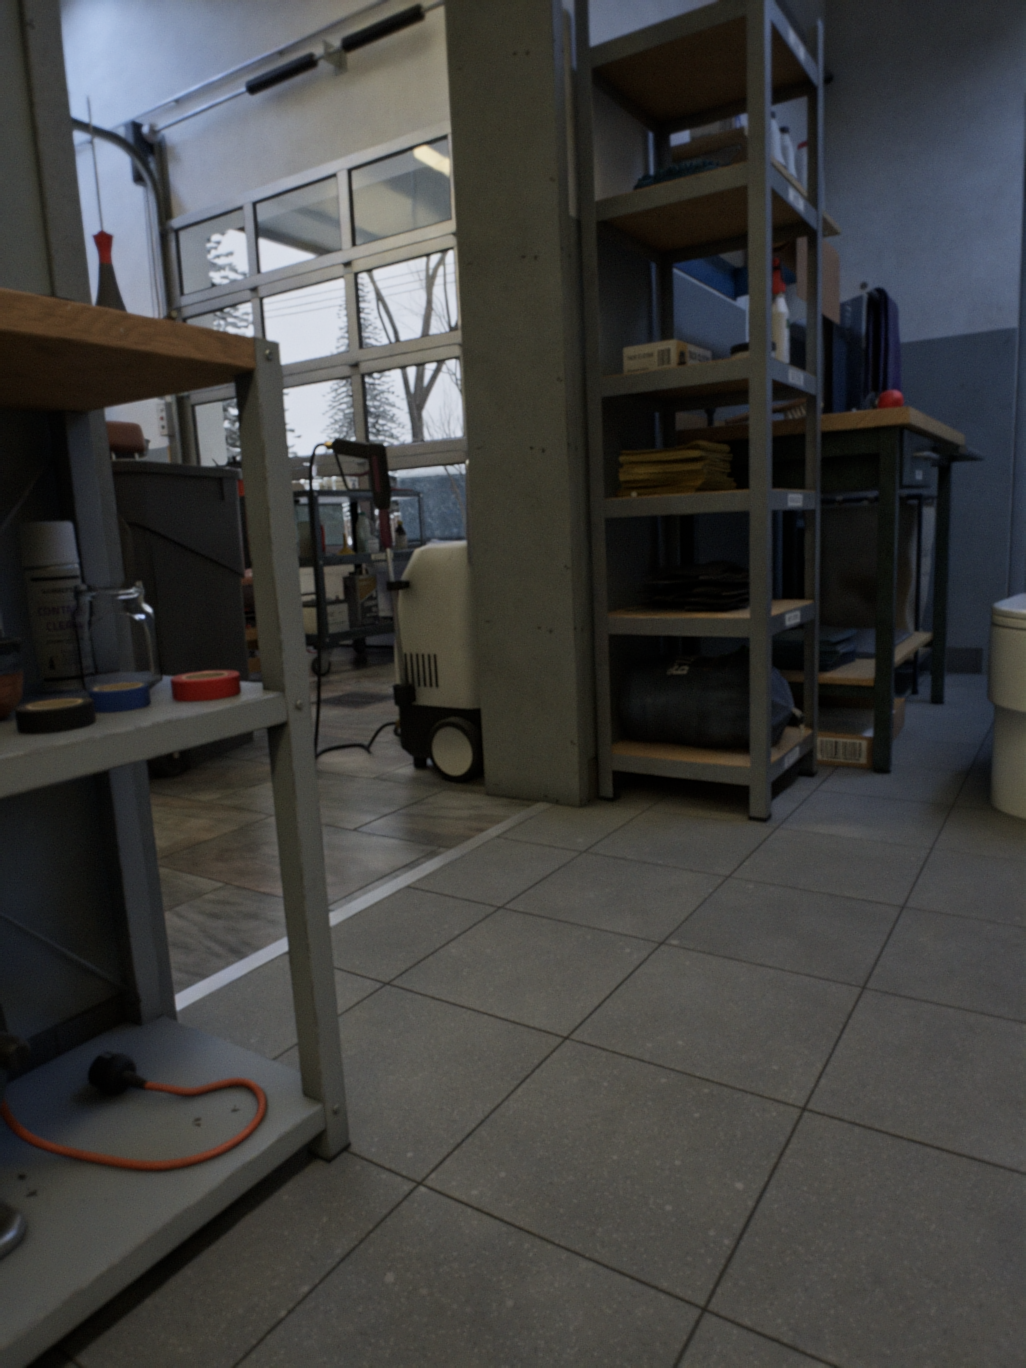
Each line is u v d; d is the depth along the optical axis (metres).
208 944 1.460
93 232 6.000
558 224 1.867
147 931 1.083
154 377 0.805
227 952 1.428
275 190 5.024
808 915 1.465
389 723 2.577
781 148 2.712
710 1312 0.735
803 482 2.263
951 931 1.383
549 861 1.759
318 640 2.517
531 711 2.111
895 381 3.362
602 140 2.016
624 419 2.183
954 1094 0.994
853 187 3.508
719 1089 1.025
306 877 0.882
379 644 5.174
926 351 3.471
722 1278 0.767
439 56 4.384
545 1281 0.772
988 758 2.335
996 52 3.183
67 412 0.963
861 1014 1.165
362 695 3.717
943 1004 1.180
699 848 1.790
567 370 1.923
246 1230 0.845
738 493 1.835
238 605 2.853
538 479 1.995
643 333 2.246
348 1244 0.823
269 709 0.832
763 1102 0.998
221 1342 0.725
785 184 1.811
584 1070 1.074
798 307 3.138
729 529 2.843
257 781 2.447
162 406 5.811
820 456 2.132
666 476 2.025
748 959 1.328
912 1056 1.069
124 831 1.050
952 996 1.197
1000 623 1.838
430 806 2.150
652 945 1.386
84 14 5.695
